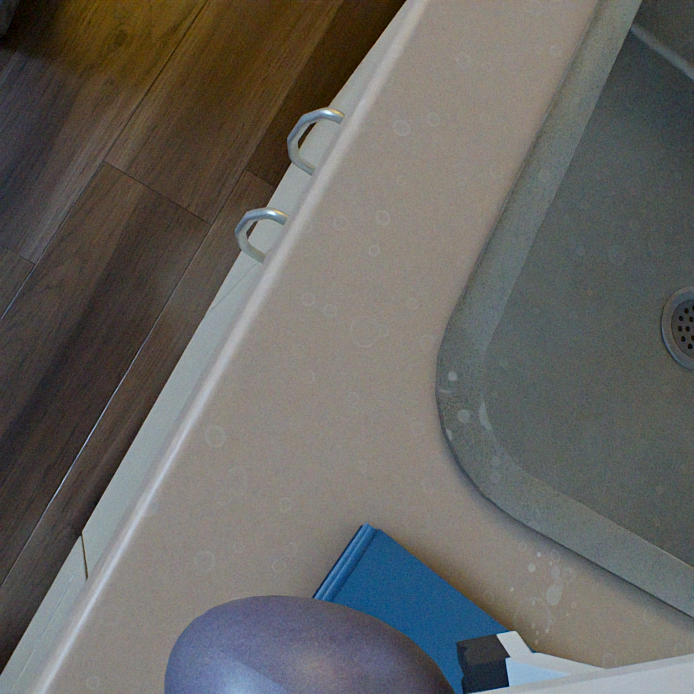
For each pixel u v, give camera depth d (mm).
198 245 1208
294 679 172
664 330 555
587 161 555
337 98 982
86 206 1162
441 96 358
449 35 364
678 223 573
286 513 309
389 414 329
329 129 830
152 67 1222
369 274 335
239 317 321
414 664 184
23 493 1082
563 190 545
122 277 1164
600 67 385
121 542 290
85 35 1196
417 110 353
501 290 350
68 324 1131
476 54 367
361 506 320
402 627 300
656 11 565
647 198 567
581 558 349
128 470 836
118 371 1144
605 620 349
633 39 583
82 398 1123
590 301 539
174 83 1230
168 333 1175
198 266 1203
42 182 1146
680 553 535
